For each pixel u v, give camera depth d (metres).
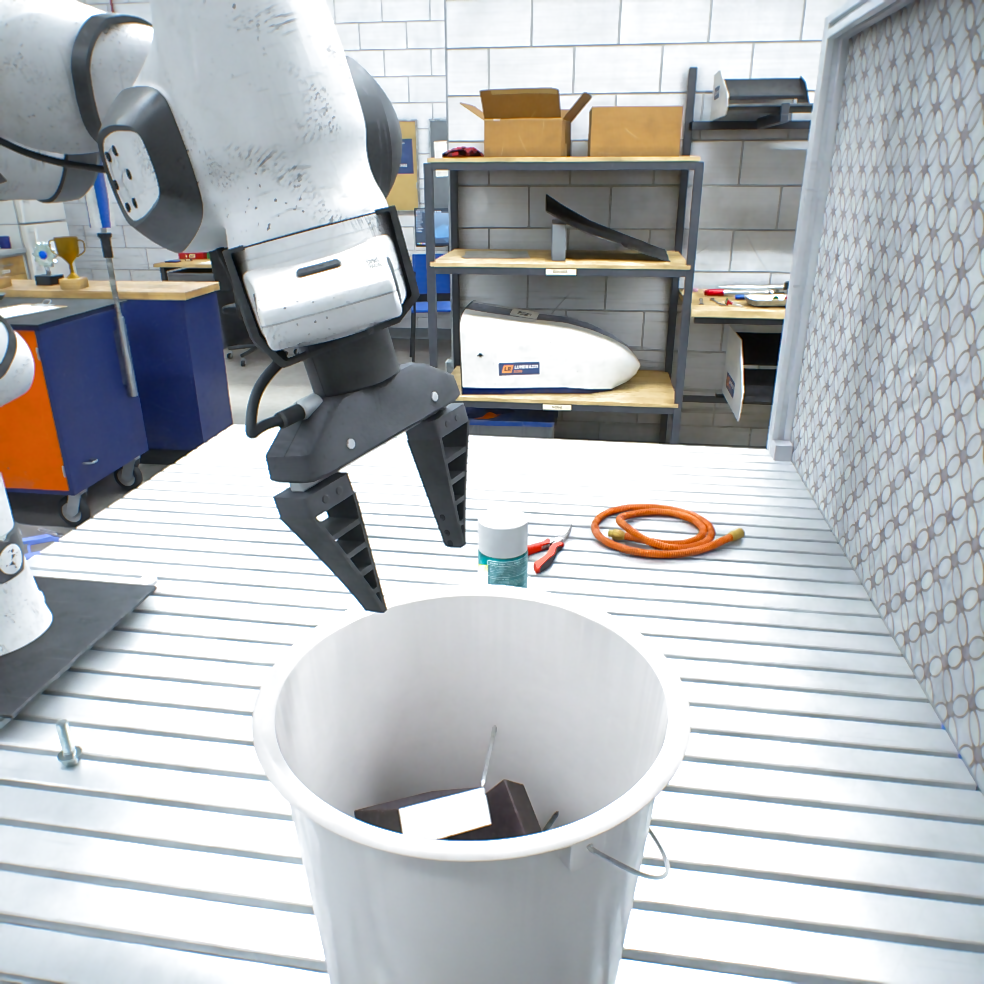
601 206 3.863
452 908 0.422
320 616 1.099
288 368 6.314
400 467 1.651
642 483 1.559
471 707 0.666
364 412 0.429
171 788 0.793
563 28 3.598
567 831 0.400
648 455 1.711
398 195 6.932
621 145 3.357
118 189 0.452
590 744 0.626
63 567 1.236
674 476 1.594
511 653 0.647
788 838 0.738
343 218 0.387
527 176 3.857
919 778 0.803
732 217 3.802
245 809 0.769
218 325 4.265
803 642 1.034
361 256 0.379
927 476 0.962
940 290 0.954
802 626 1.072
